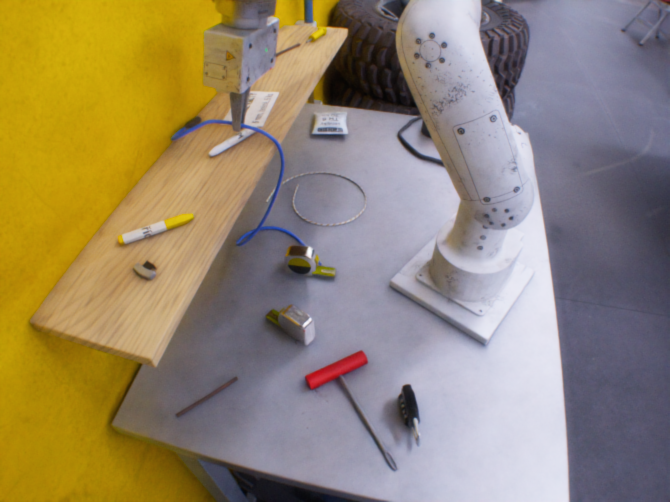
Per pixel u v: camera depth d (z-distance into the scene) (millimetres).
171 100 640
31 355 438
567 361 1648
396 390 619
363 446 563
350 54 1372
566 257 2040
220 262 788
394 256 801
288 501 1077
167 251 501
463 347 668
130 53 521
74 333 420
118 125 531
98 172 510
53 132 424
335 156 1018
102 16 453
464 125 420
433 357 657
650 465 1335
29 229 415
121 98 525
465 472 536
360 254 804
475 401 606
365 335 684
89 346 424
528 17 4705
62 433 498
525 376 631
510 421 583
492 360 652
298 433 575
